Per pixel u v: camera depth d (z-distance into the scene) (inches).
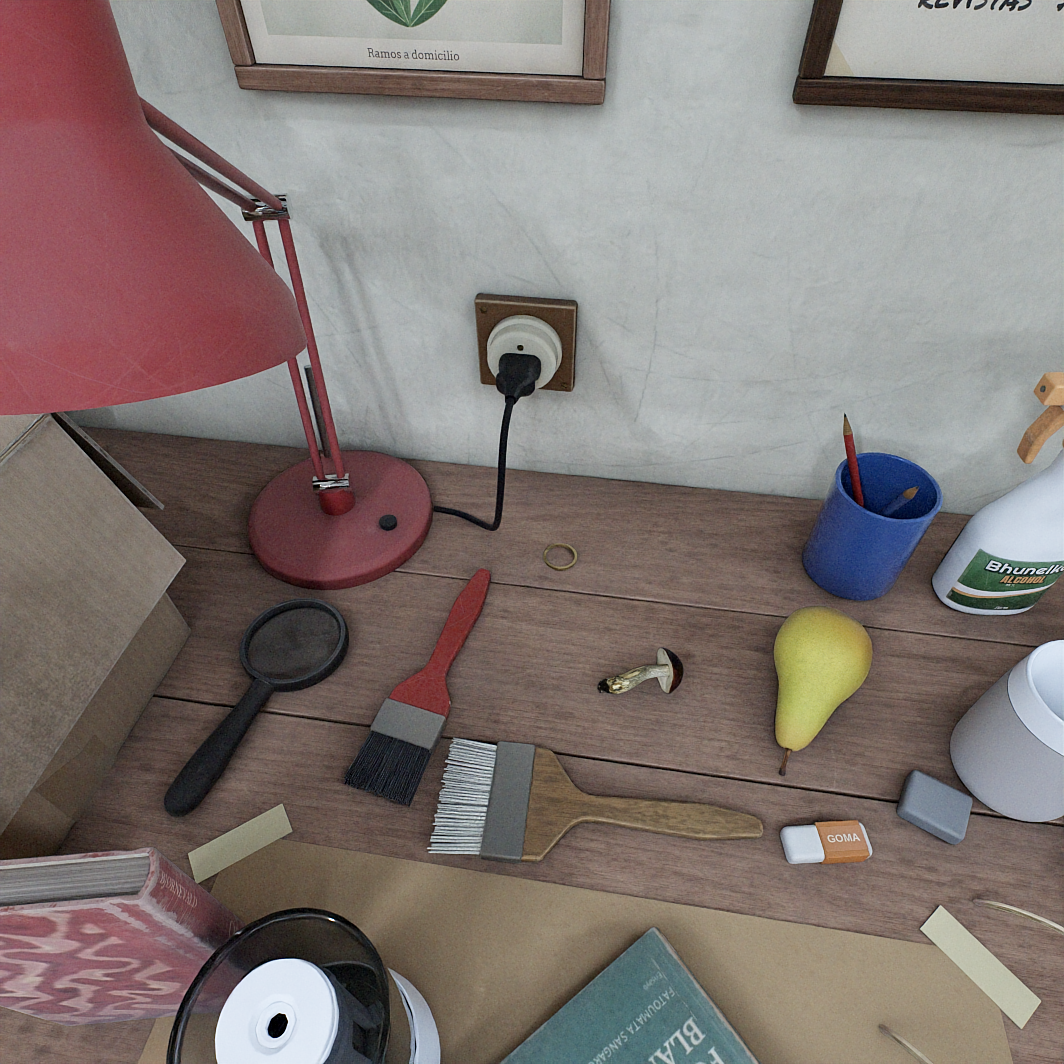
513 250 22.42
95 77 9.11
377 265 23.54
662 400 25.78
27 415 17.02
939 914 17.92
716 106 18.63
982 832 19.33
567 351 24.16
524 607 24.51
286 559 25.07
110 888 10.54
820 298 22.04
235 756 20.95
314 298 24.85
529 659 23.11
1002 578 22.51
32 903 10.41
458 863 18.89
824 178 19.51
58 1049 16.23
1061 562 21.91
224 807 19.94
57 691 16.53
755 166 19.55
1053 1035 16.28
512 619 24.18
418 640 23.63
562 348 24.10
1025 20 16.07
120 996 14.65
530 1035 16.30
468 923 17.87
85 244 8.84
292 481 27.70
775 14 17.02
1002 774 18.45
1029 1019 16.48
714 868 18.76
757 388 24.79
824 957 17.31
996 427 24.48
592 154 19.97
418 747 20.61
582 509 27.68
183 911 11.43
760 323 22.97
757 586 25.07
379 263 23.47
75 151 8.97
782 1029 16.35
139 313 8.99
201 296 9.51
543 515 27.48
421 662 23.06
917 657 23.05
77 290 8.75
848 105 17.62
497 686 22.45
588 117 19.29
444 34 18.00
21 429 17.45
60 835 19.12
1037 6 15.86
